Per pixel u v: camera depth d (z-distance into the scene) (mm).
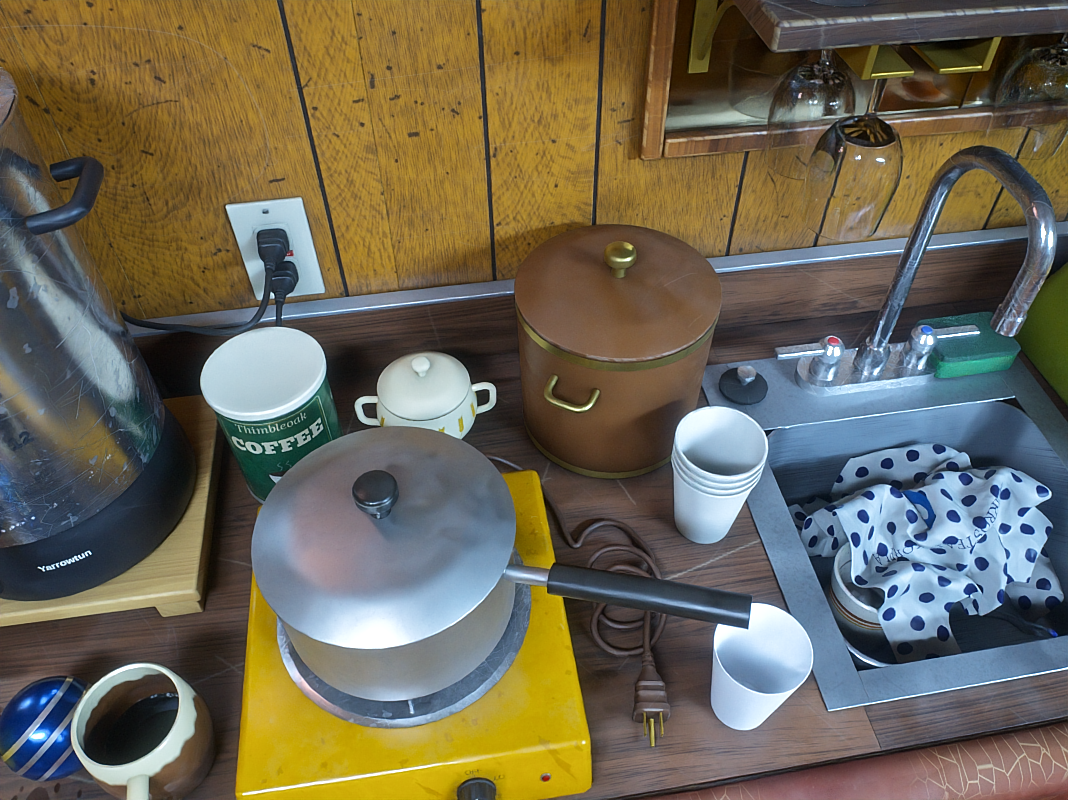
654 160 801
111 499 652
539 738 585
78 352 578
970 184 881
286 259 813
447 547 546
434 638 531
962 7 514
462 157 767
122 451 645
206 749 605
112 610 693
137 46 649
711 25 673
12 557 640
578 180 805
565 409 713
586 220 841
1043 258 608
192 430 807
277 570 544
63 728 592
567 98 739
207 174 740
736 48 722
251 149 729
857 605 775
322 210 786
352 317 862
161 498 704
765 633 635
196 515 740
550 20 685
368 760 576
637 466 805
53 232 543
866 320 967
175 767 577
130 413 647
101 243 774
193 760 590
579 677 683
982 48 548
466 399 801
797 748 642
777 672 645
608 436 765
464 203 804
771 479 813
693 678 681
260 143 726
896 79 767
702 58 713
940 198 728
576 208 829
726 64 732
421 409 778
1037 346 893
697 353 722
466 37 685
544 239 851
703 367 764
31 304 530
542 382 754
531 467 829
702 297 726
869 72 541
